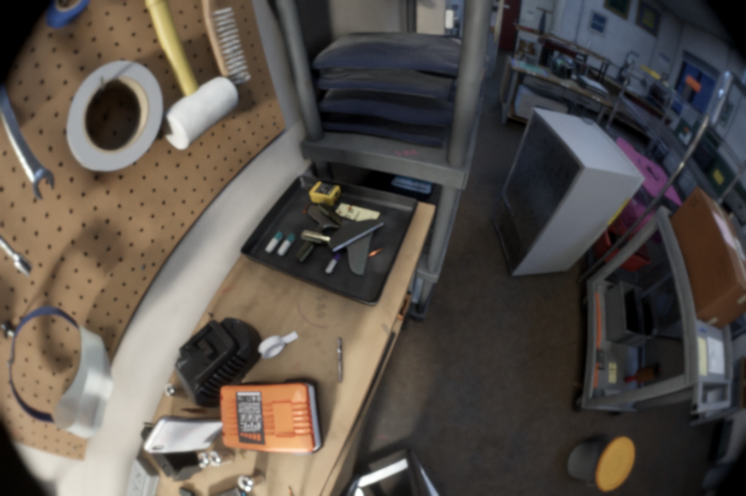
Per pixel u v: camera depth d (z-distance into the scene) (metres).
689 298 0.388
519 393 1.024
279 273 0.450
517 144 2.213
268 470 0.257
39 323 0.081
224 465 0.252
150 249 0.256
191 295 0.372
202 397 0.265
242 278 0.446
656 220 0.642
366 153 0.501
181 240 0.329
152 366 0.290
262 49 0.311
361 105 0.485
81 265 0.150
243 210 0.455
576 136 0.812
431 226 0.794
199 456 0.224
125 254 0.216
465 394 1.058
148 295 0.280
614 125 2.854
